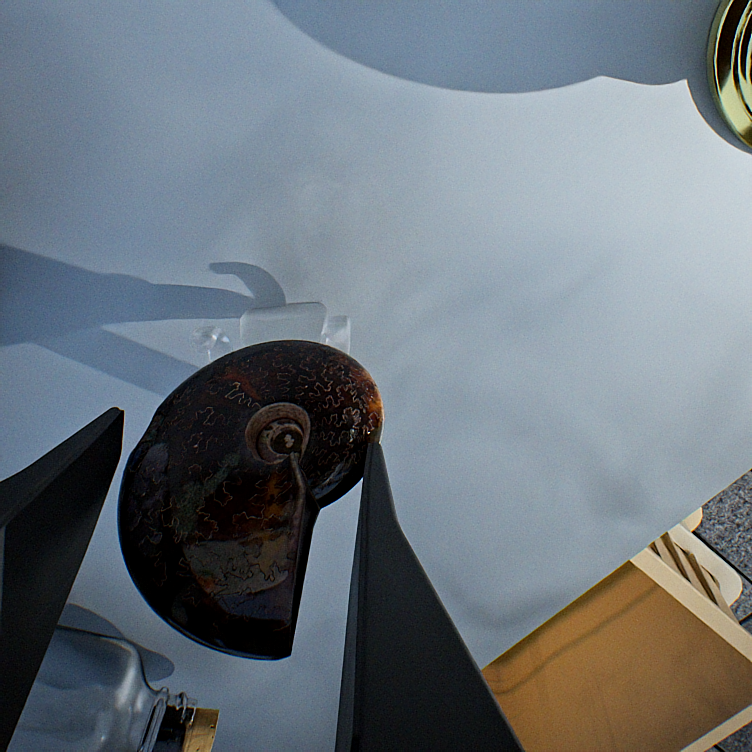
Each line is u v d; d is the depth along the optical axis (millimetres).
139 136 182
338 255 192
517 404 205
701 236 189
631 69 176
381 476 139
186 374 203
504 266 192
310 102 179
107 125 181
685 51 174
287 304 196
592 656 551
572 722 527
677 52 174
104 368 203
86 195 187
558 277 193
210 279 194
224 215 188
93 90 178
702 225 188
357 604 106
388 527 123
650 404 205
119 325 199
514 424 208
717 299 195
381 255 192
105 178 186
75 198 187
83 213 189
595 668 542
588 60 175
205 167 184
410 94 178
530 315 197
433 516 218
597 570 224
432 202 187
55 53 176
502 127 180
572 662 560
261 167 184
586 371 202
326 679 239
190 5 172
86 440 139
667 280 193
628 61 175
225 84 178
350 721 90
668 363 201
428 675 93
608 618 562
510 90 178
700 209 187
